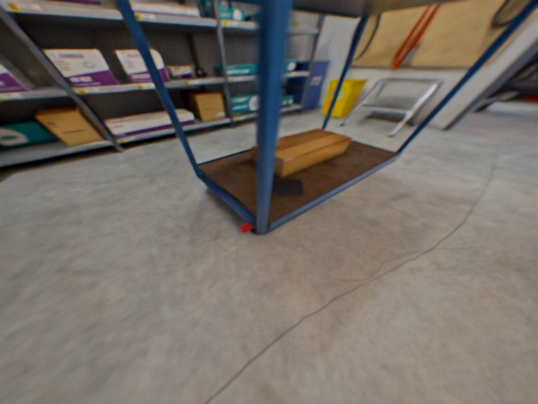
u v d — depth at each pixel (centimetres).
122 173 103.5
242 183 63.9
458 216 71.9
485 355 38.6
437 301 47.2
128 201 82.8
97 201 83.1
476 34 114.6
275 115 20.3
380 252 59.2
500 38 47.9
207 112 145.3
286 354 39.2
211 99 139.2
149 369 37.6
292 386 35.3
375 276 52.8
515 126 160.4
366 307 46.3
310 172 69.3
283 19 13.5
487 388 34.7
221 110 150.6
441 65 132.8
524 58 108.0
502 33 47.3
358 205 78.1
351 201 80.4
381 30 145.8
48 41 102.8
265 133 21.9
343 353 39.2
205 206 79.1
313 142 70.4
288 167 63.5
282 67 16.4
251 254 59.3
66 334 42.6
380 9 56.1
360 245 61.5
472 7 110.3
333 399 33.9
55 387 35.7
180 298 48.7
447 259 56.8
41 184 95.4
